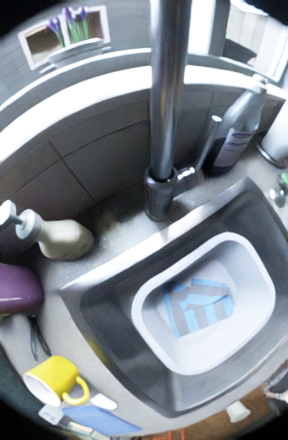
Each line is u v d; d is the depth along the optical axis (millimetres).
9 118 109
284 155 273
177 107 76
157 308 353
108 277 217
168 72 50
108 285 306
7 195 121
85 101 98
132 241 240
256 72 212
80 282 212
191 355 238
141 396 123
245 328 233
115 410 97
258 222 298
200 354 234
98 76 144
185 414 89
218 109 199
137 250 233
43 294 201
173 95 66
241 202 318
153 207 210
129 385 136
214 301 337
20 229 107
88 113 106
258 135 363
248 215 323
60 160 145
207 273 384
